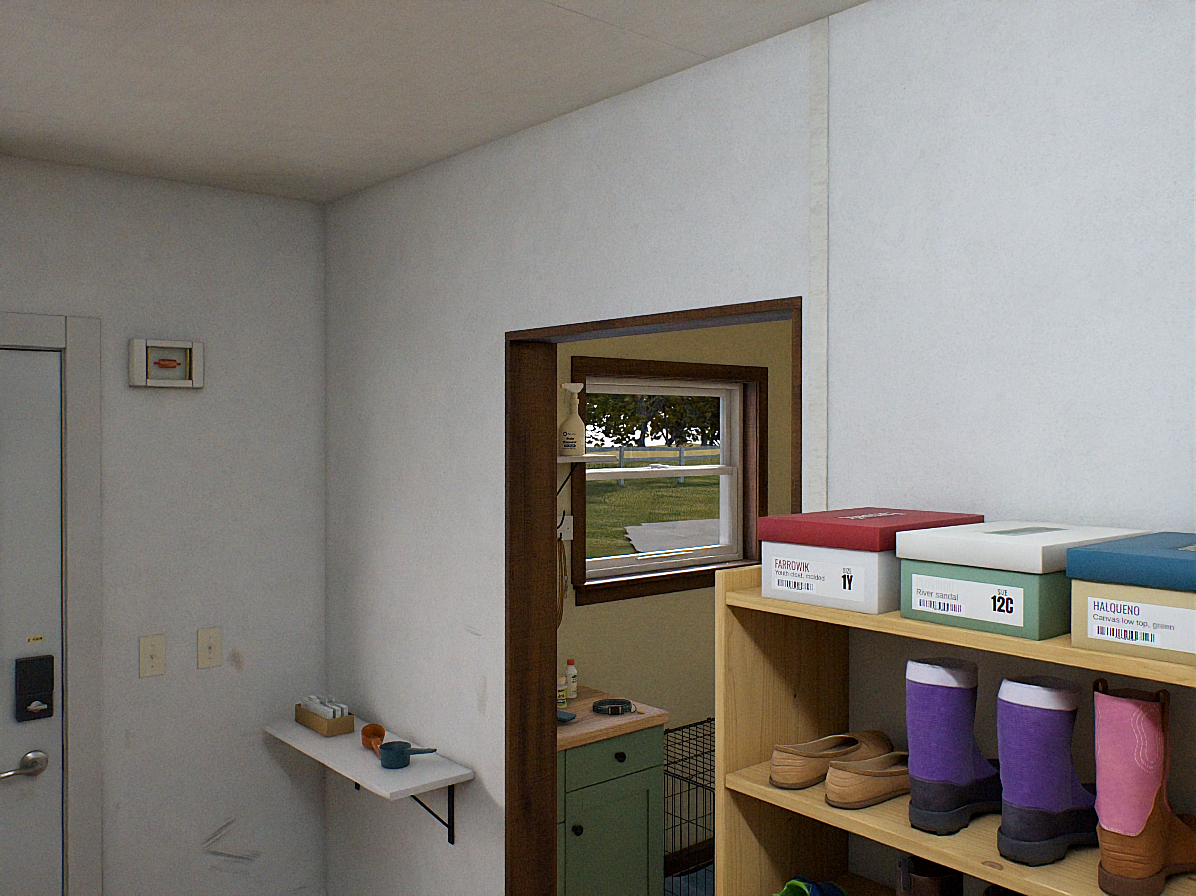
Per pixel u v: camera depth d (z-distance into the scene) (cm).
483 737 253.7
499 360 247.7
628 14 172.5
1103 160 138.9
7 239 262.8
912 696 130.1
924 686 128.8
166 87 209.8
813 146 175.2
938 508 158.1
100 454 276.0
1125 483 136.9
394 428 286.7
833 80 172.7
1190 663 103.7
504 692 246.7
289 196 308.9
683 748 425.0
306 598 316.5
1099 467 139.5
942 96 157.2
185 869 293.1
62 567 272.0
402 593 283.8
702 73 195.8
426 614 274.1
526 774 248.0
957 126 155.3
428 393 272.8
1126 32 136.6
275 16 173.5
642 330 218.9
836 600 136.4
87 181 275.1
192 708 294.1
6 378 263.1
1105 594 109.9
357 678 304.3
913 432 161.4
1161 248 133.4
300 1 167.4
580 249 224.0
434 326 270.3
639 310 209.6
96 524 275.4
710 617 435.0
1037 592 115.8
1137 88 135.5
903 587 129.8
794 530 140.9
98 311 277.1
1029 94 146.8
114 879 280.7
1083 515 141.2
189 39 183.8
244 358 303.3
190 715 293.8
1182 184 131.4
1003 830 121.1
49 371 269.6
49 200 269.1
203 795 296.3
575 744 325.8
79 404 272.5
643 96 208.4
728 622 151.1
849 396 170.5
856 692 169.7
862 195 168.4
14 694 264.8
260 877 307.6
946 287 156.9
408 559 281.2
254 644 305.9
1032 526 137.6
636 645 407.2
